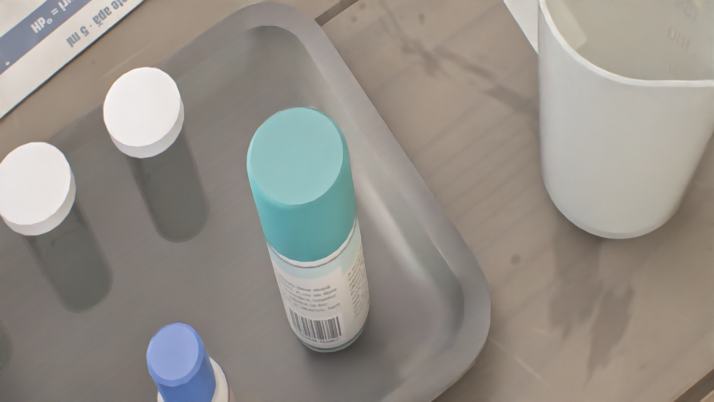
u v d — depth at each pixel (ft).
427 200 1.718
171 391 1.476
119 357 1.730
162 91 1.589
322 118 1.436
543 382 1.679
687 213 1.755
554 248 1.750
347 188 1.438
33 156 1.568
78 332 1.749
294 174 1.412
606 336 1.697
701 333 1.689
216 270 1.768
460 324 1.654
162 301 1.757
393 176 1.735
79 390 1.717
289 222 1.420
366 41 1.898
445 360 1.631
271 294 1.748
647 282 1.721
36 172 1.559
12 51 1.933
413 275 1.739
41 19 1.951
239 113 1.860
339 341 1.672
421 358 1.691
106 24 1.937
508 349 1.700
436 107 1.847
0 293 1.780
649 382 1.669
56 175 1.556
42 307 1.767
